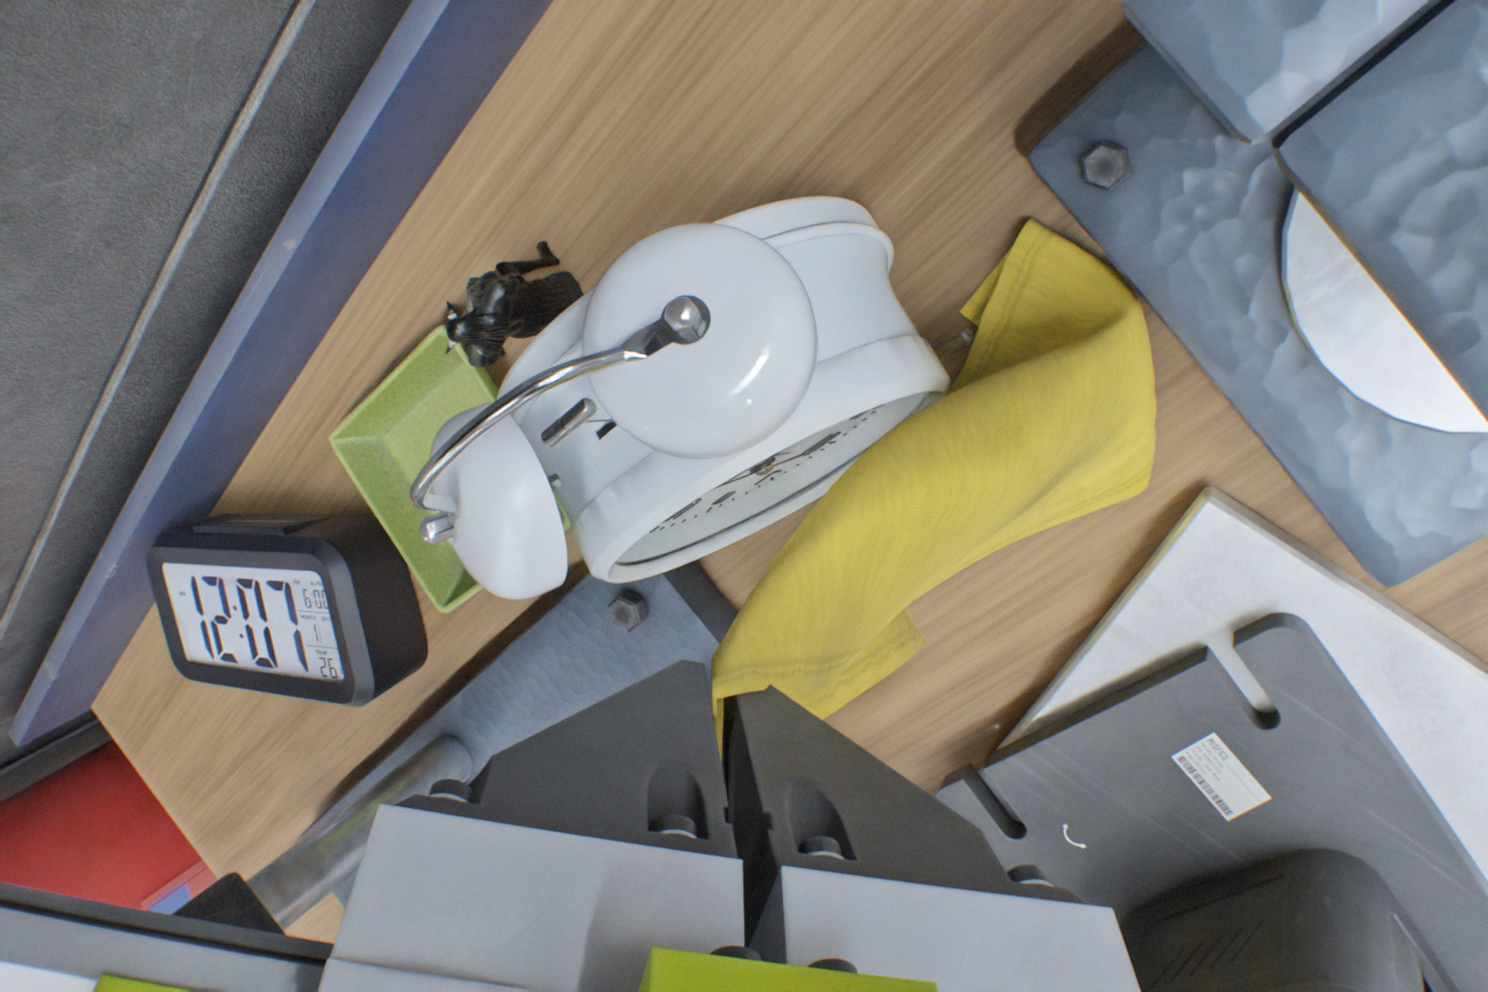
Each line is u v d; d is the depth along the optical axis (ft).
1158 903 1.022
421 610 1.501
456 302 1.296
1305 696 0.897
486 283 1.100
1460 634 0.886
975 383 0.830
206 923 0.382
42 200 0.926
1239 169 0.781
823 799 0.474
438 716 1.449
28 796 2.189
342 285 1.323
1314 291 0.761
